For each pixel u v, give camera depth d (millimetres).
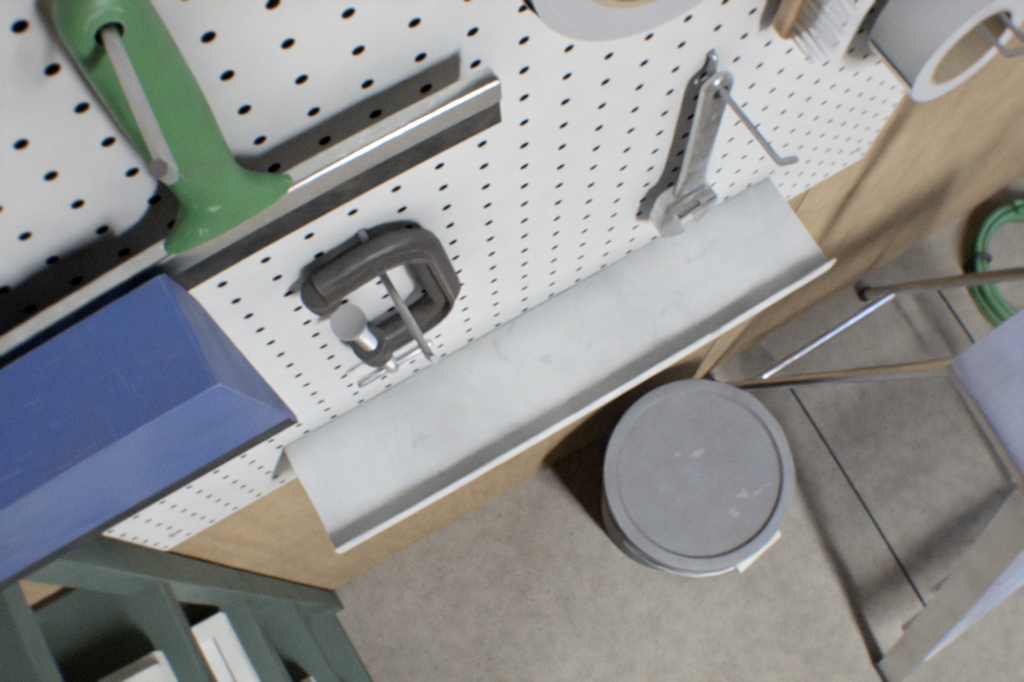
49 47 275
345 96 394
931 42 573
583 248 736
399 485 759
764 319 1721
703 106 567
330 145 421
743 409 1538
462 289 674
